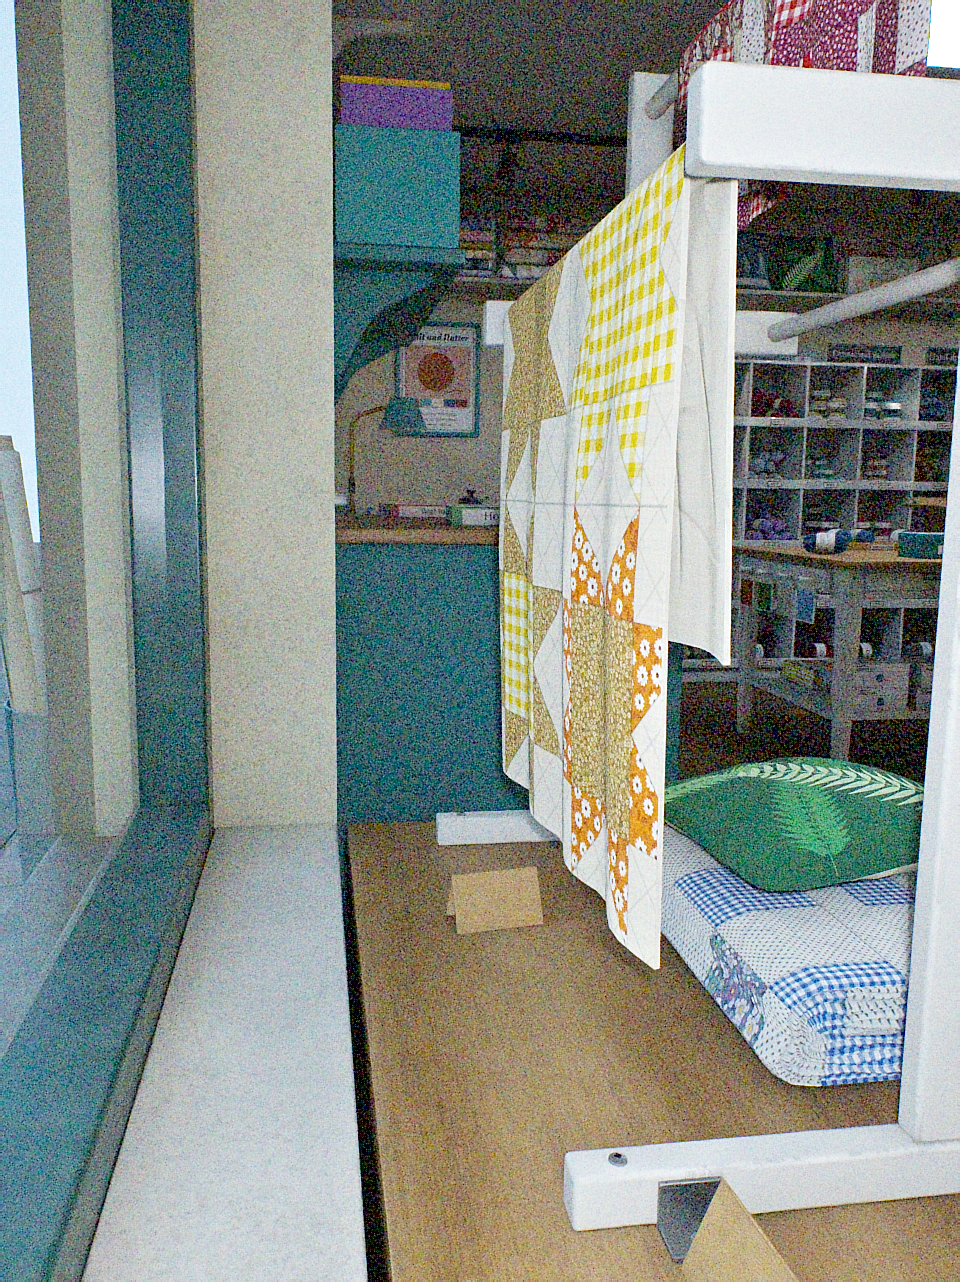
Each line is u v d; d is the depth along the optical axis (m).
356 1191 0.624
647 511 0.635
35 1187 0.554
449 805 1.684
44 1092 0.641
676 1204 0.596
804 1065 0.734
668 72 3.679
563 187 5.077
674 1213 0.596
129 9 1.096
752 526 5.473
